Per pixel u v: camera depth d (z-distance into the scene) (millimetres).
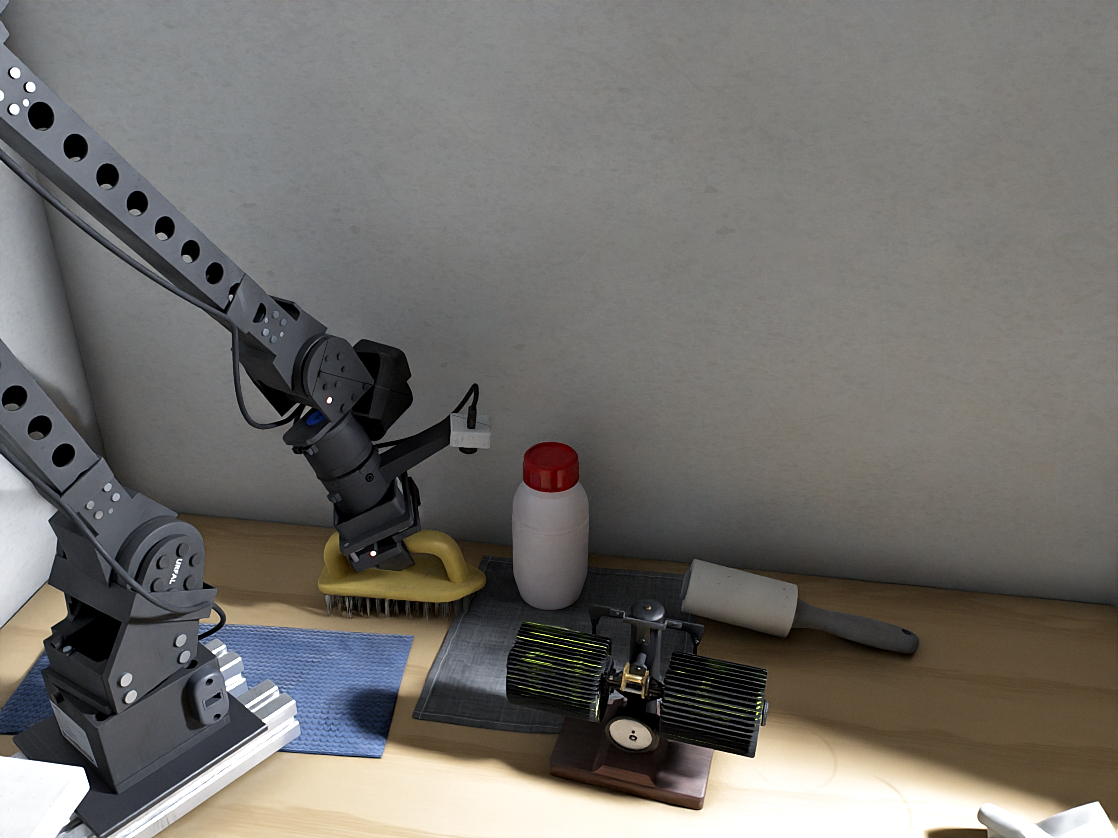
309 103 877
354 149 890
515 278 926
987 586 1008
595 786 791
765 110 820
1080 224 824
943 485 961
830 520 1000
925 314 882
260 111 887
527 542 936
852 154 826
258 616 969
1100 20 751
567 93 838
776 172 842
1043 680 899
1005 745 831
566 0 803
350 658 914
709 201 863
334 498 886
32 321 964
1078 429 912
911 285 871
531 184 881
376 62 850
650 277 905
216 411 1053
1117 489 934
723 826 759
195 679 736
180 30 863
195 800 763
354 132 883
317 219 929
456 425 886
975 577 1005
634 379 958
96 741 703
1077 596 997
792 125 822
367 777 797
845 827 759
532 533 928
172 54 875
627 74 823
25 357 959
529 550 939
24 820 558
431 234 918
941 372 906
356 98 868
